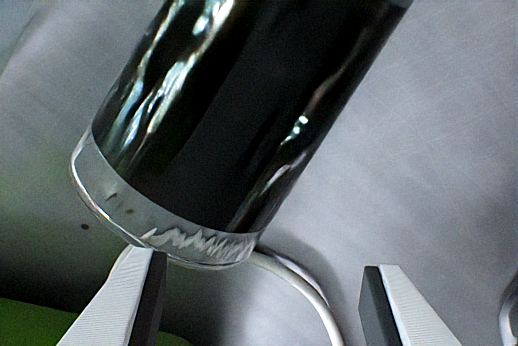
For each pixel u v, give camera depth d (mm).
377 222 302
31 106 286
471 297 317
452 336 86
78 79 279
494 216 297
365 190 295
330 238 307
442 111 277
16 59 277
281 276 309
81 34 271
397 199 296
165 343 307
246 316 328
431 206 297
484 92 273
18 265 322
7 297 331
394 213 299
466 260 308
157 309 94
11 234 315
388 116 279
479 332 325
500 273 310
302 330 330
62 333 299
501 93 272
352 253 309
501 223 299
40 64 277
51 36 272
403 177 291
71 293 328
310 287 312
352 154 288
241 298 324
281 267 308
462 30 262
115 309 86
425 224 301
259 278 318
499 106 275
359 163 289
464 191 293
